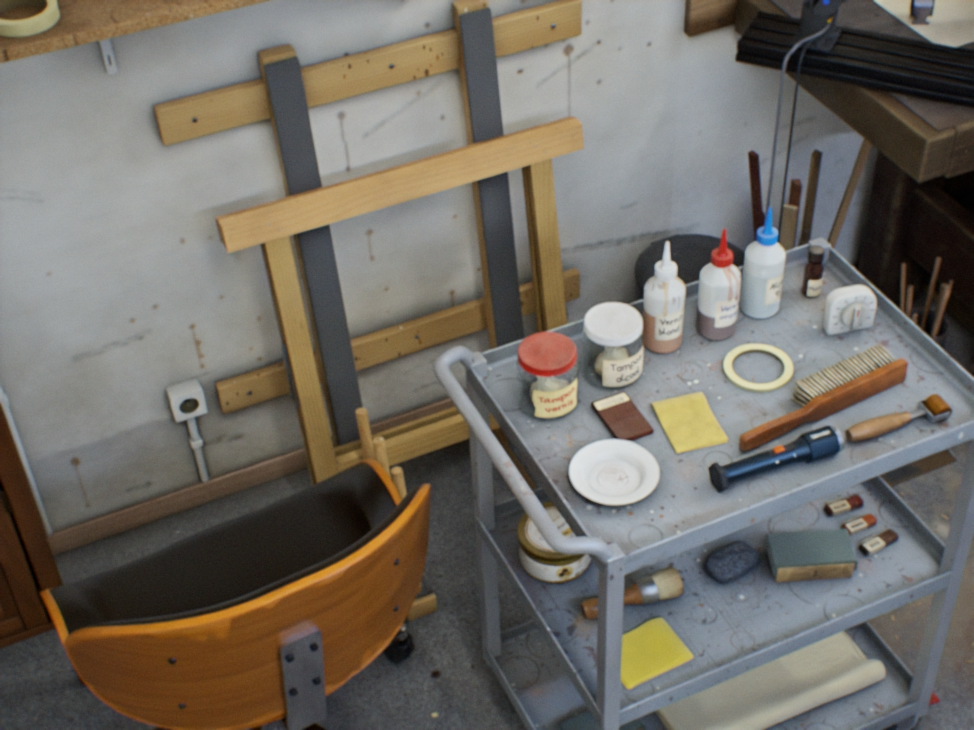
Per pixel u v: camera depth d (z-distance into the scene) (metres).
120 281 2.729
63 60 2.428
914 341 2.261
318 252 2.746
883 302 2.307
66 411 2.854
